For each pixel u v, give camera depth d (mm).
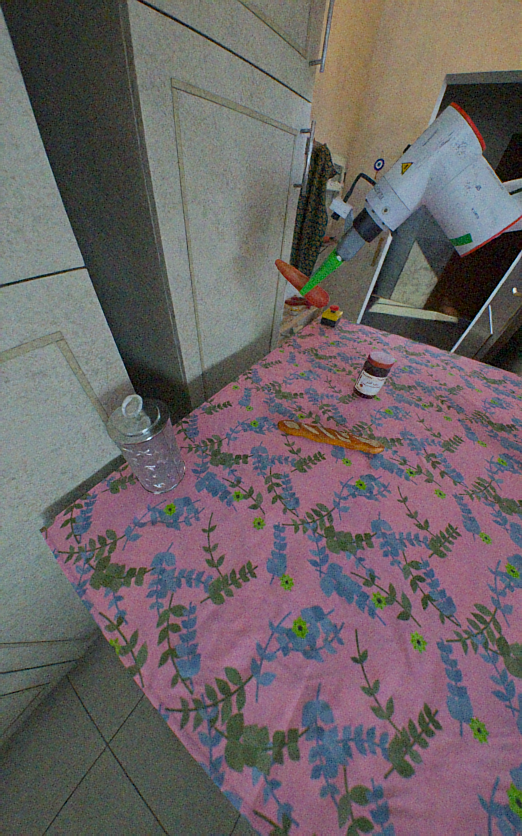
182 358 658
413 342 927
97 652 822
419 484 460
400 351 866
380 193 337
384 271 3895
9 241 224
